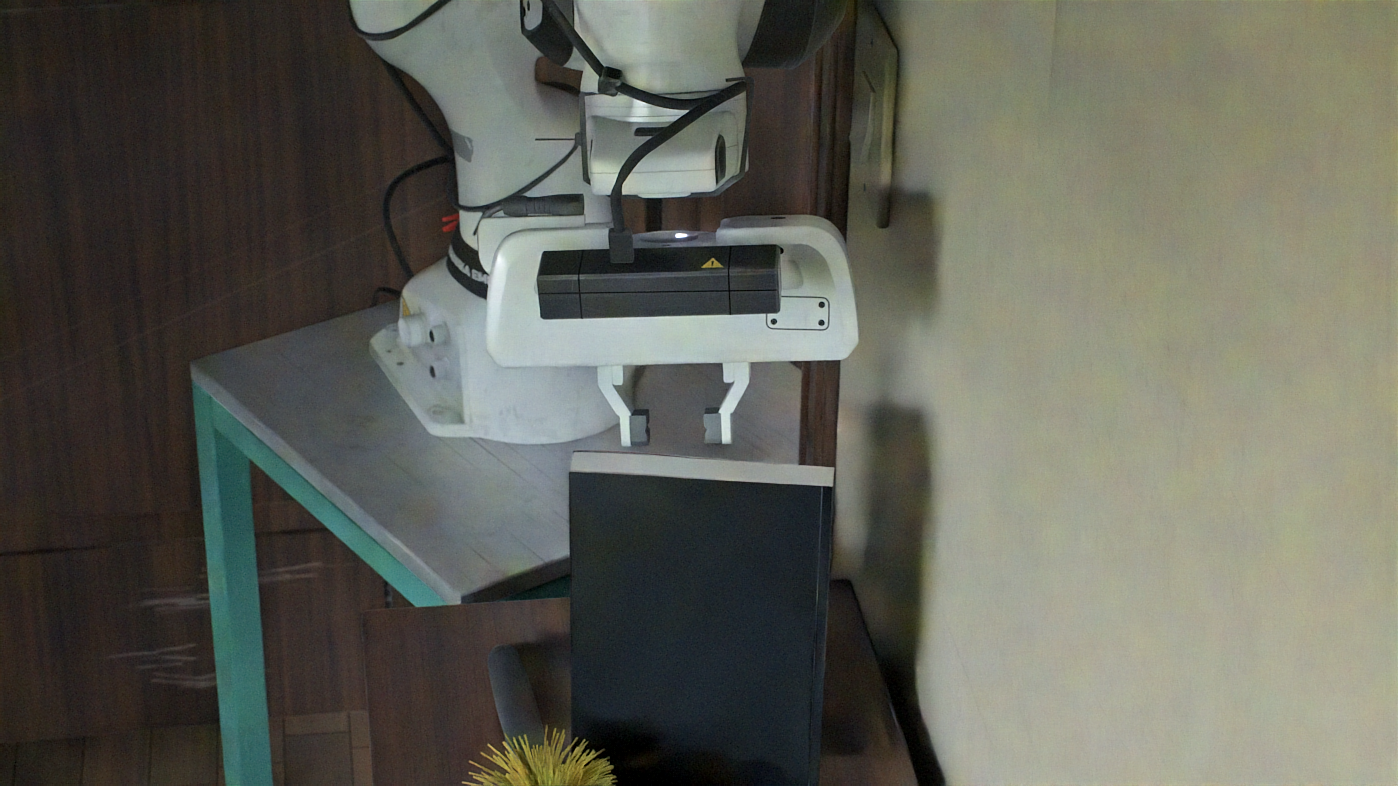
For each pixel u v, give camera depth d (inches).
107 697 116.05
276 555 114.15
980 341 58.48
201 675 116.35
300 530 113.99
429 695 66.18
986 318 57.84
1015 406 55.81
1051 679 54.18
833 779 63.63
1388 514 36.38
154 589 113.90
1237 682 42.91
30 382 108.41
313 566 114.73
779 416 81.69
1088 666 51.44
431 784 63.19
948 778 63.98
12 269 105.95
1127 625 48.74
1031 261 53.92
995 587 58.37
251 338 109.19
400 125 105.93
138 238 106.26
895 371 67.37
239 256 107.38
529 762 59.99
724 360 59.04
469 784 60.91
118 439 110.31
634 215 109.48
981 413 58.75
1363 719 37.68
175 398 109.88
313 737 117.54
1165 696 46.72
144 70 103.02
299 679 117.32
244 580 87.18
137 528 112.67
